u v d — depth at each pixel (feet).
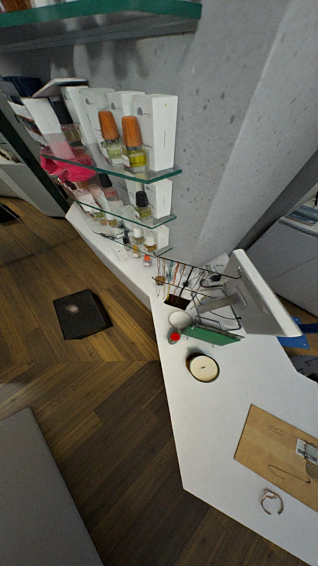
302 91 0.826
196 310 2.387
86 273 6.529
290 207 3.651
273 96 0.741
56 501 2.941
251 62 0.625
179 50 0.752
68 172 2.138
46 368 4.499
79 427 3.766
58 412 3.930
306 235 3.598
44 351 4.766
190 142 1.027
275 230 4.005
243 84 0.681
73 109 1.384
